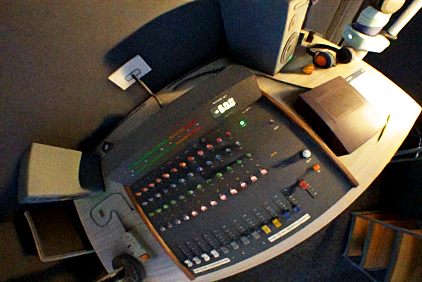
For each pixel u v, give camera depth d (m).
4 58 0.117
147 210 0.345
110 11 0.195
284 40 0.274
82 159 0.430
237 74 0.308
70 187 0.333
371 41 0.346
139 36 0.302
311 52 0.395
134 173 0.355
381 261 0.404
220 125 0.363
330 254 0.703
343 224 0.755
